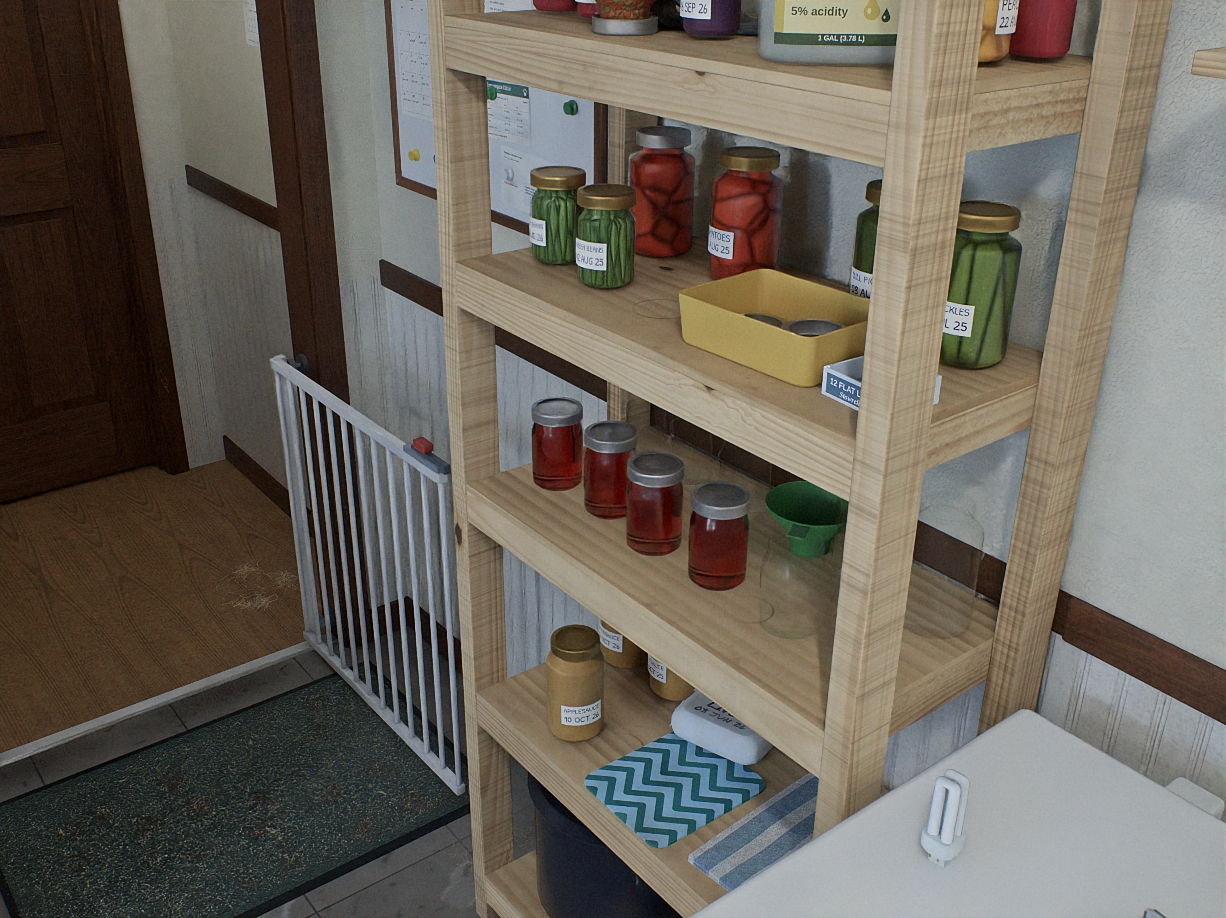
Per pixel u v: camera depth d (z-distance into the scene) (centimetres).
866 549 115.1
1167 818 122.3
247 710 271.9
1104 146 116.4
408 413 274.5
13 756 256.3
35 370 352.0
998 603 151.8
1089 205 119.3
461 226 163.1
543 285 155.2
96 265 352.1
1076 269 122.3
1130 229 124.8
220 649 294.4
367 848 233.6
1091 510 137.4
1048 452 130.7
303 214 249.5
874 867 116.1
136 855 231.0
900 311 104.3
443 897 223.4
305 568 286.1
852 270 137.4
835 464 115.8
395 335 269.5
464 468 177.9
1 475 356.0
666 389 134.1
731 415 126.3
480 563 186.3
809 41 110.1
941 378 120.3
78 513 356.1
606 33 132.4
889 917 110.4
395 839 236.0
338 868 228.9
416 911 220.3
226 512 357.7
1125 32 111.8
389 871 229.1
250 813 241.9
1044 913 110.9
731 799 172.4
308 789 248.5
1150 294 124.9
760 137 112.5
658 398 135.7
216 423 384.1
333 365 264.3
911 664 138.7
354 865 230.0
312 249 251.6
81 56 329.9
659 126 164.3
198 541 341.9
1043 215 132.5
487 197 164.0
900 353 106.1
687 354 133.2
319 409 268.8
